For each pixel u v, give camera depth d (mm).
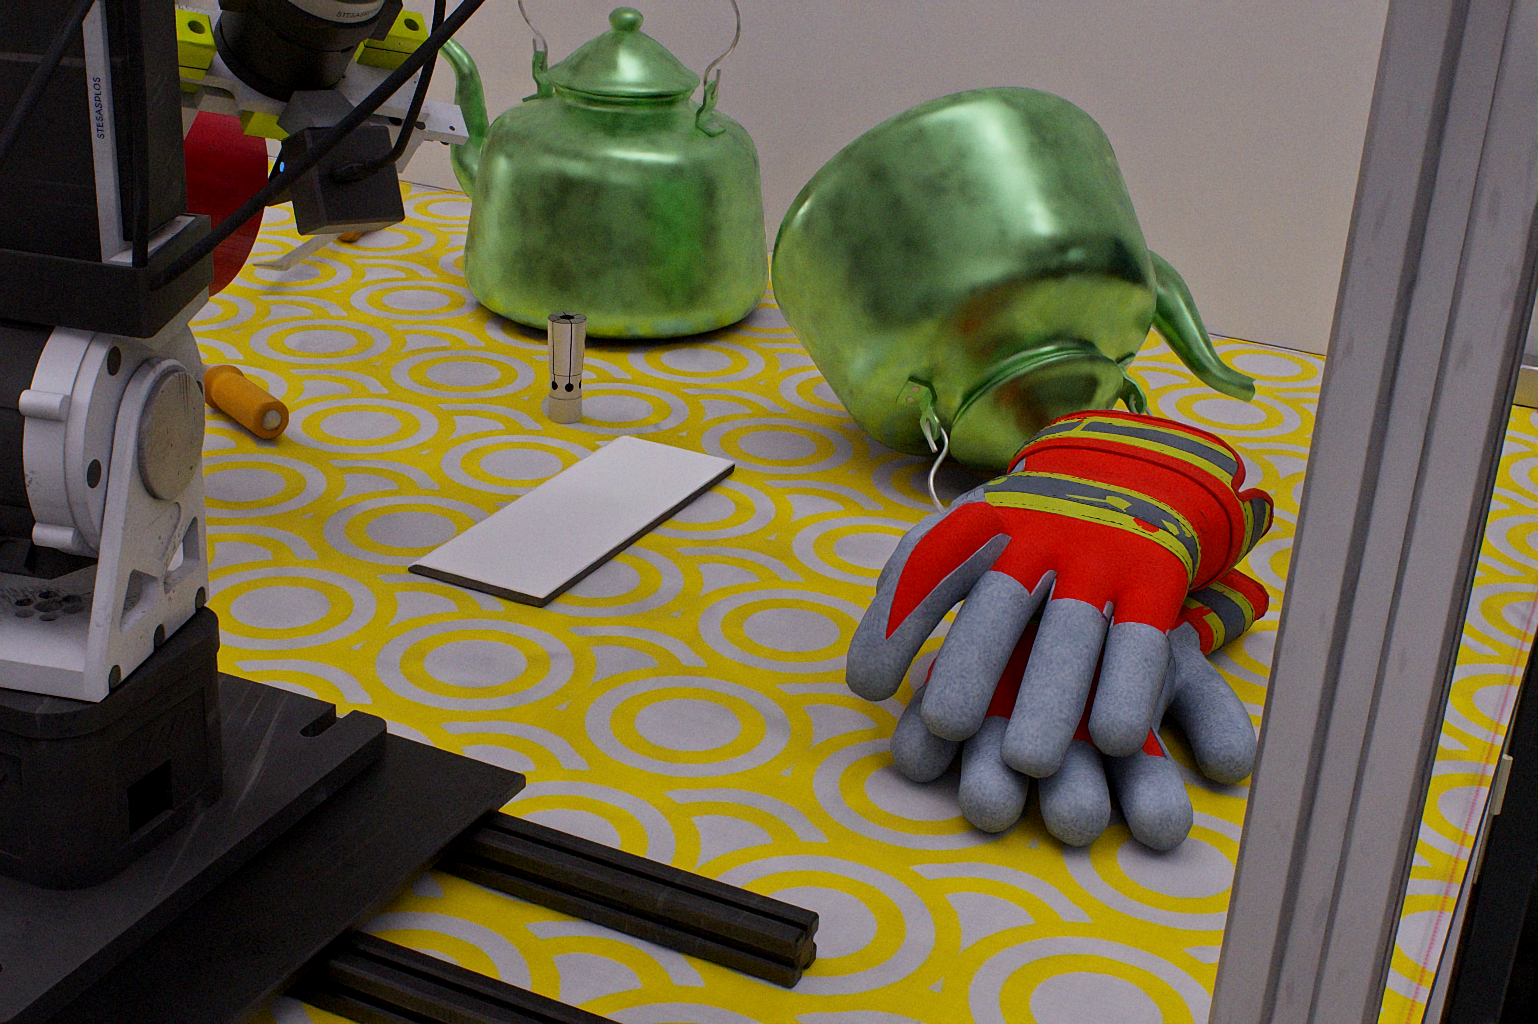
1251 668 936
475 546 989
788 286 1100
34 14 598
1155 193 1379
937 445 1113
